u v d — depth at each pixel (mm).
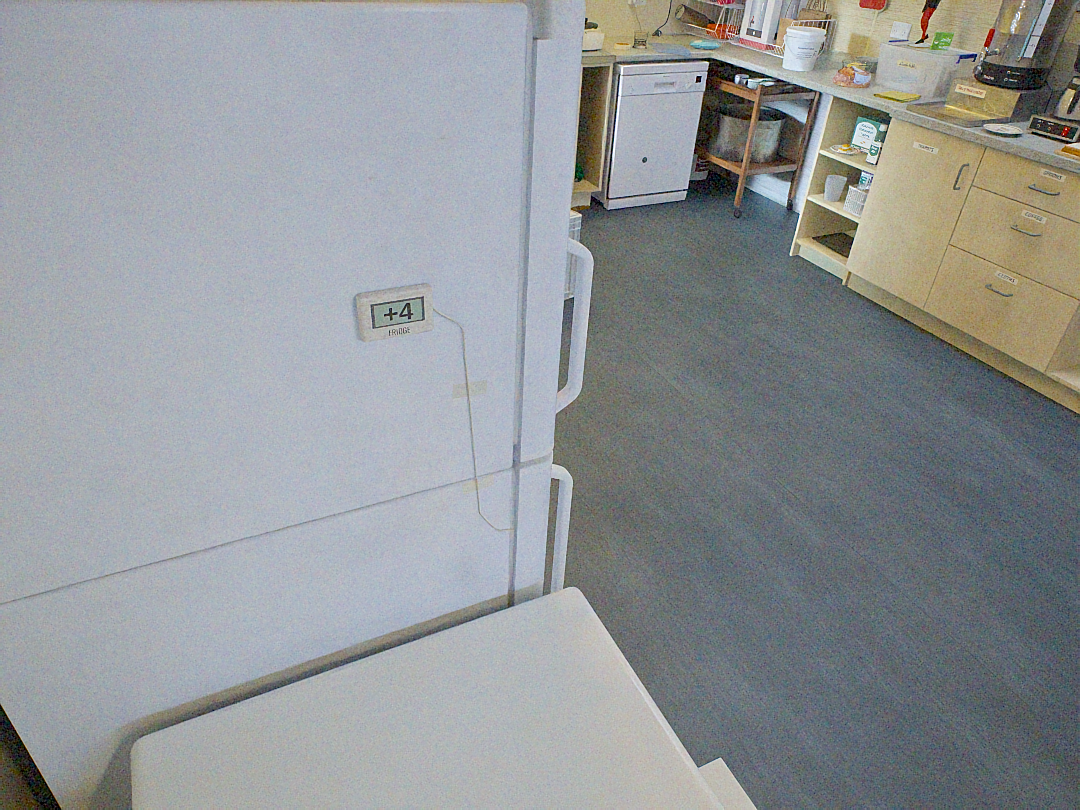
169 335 647
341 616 922
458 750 834
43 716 804
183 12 533
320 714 861
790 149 4844
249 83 573
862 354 3367
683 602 2124
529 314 804
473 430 852
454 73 636
